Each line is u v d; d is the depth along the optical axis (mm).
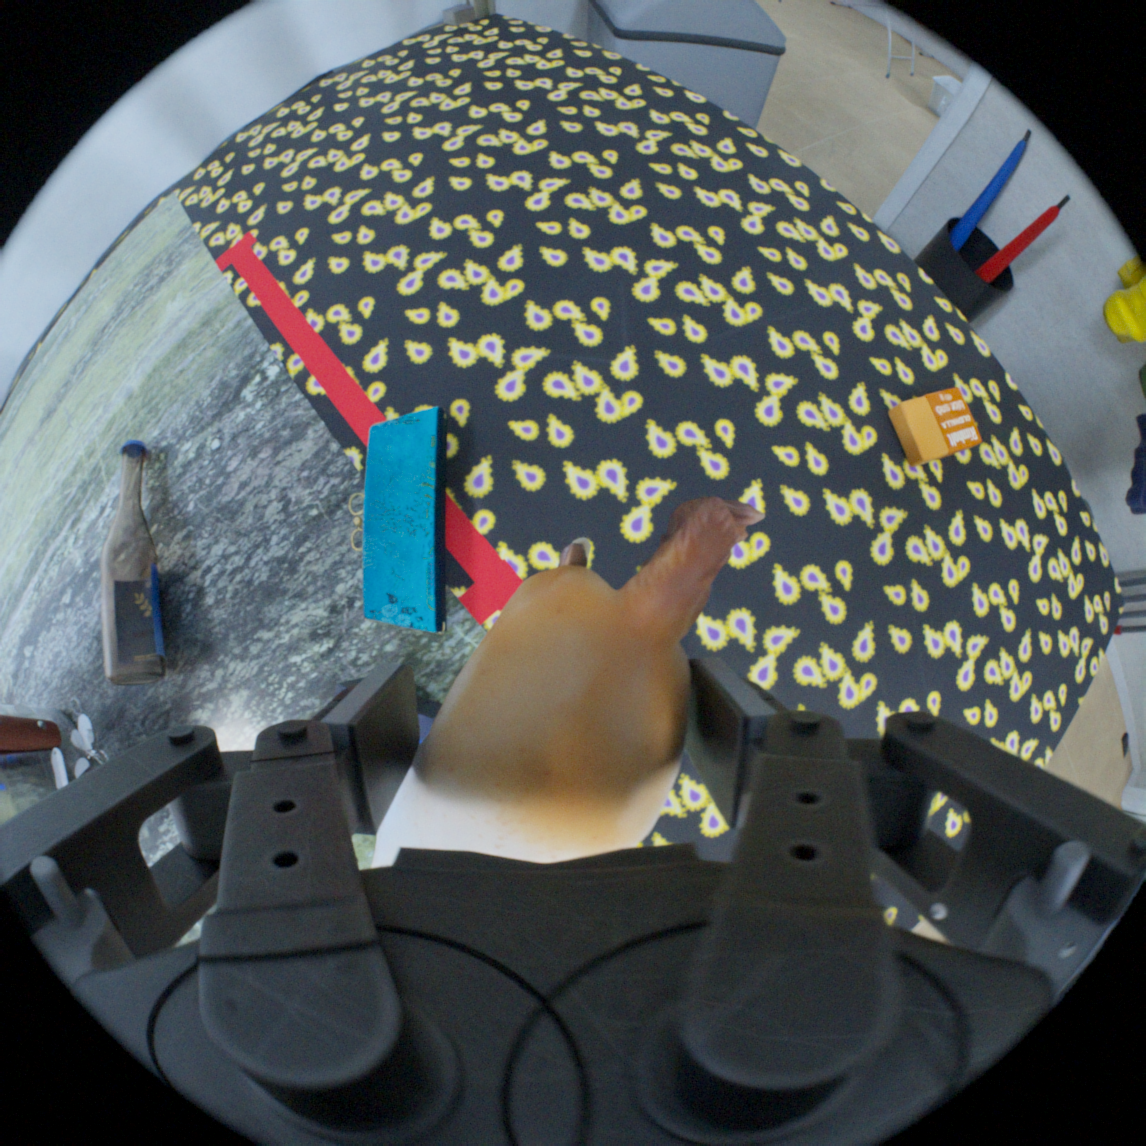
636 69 444
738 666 374
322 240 417
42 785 268
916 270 410
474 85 442
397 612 355
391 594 357
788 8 1448
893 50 1435
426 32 467
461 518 387
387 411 396
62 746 325
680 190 418
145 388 404
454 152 427
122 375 407
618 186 419
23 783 239
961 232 716
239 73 342
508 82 442
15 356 402
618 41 633
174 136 361
